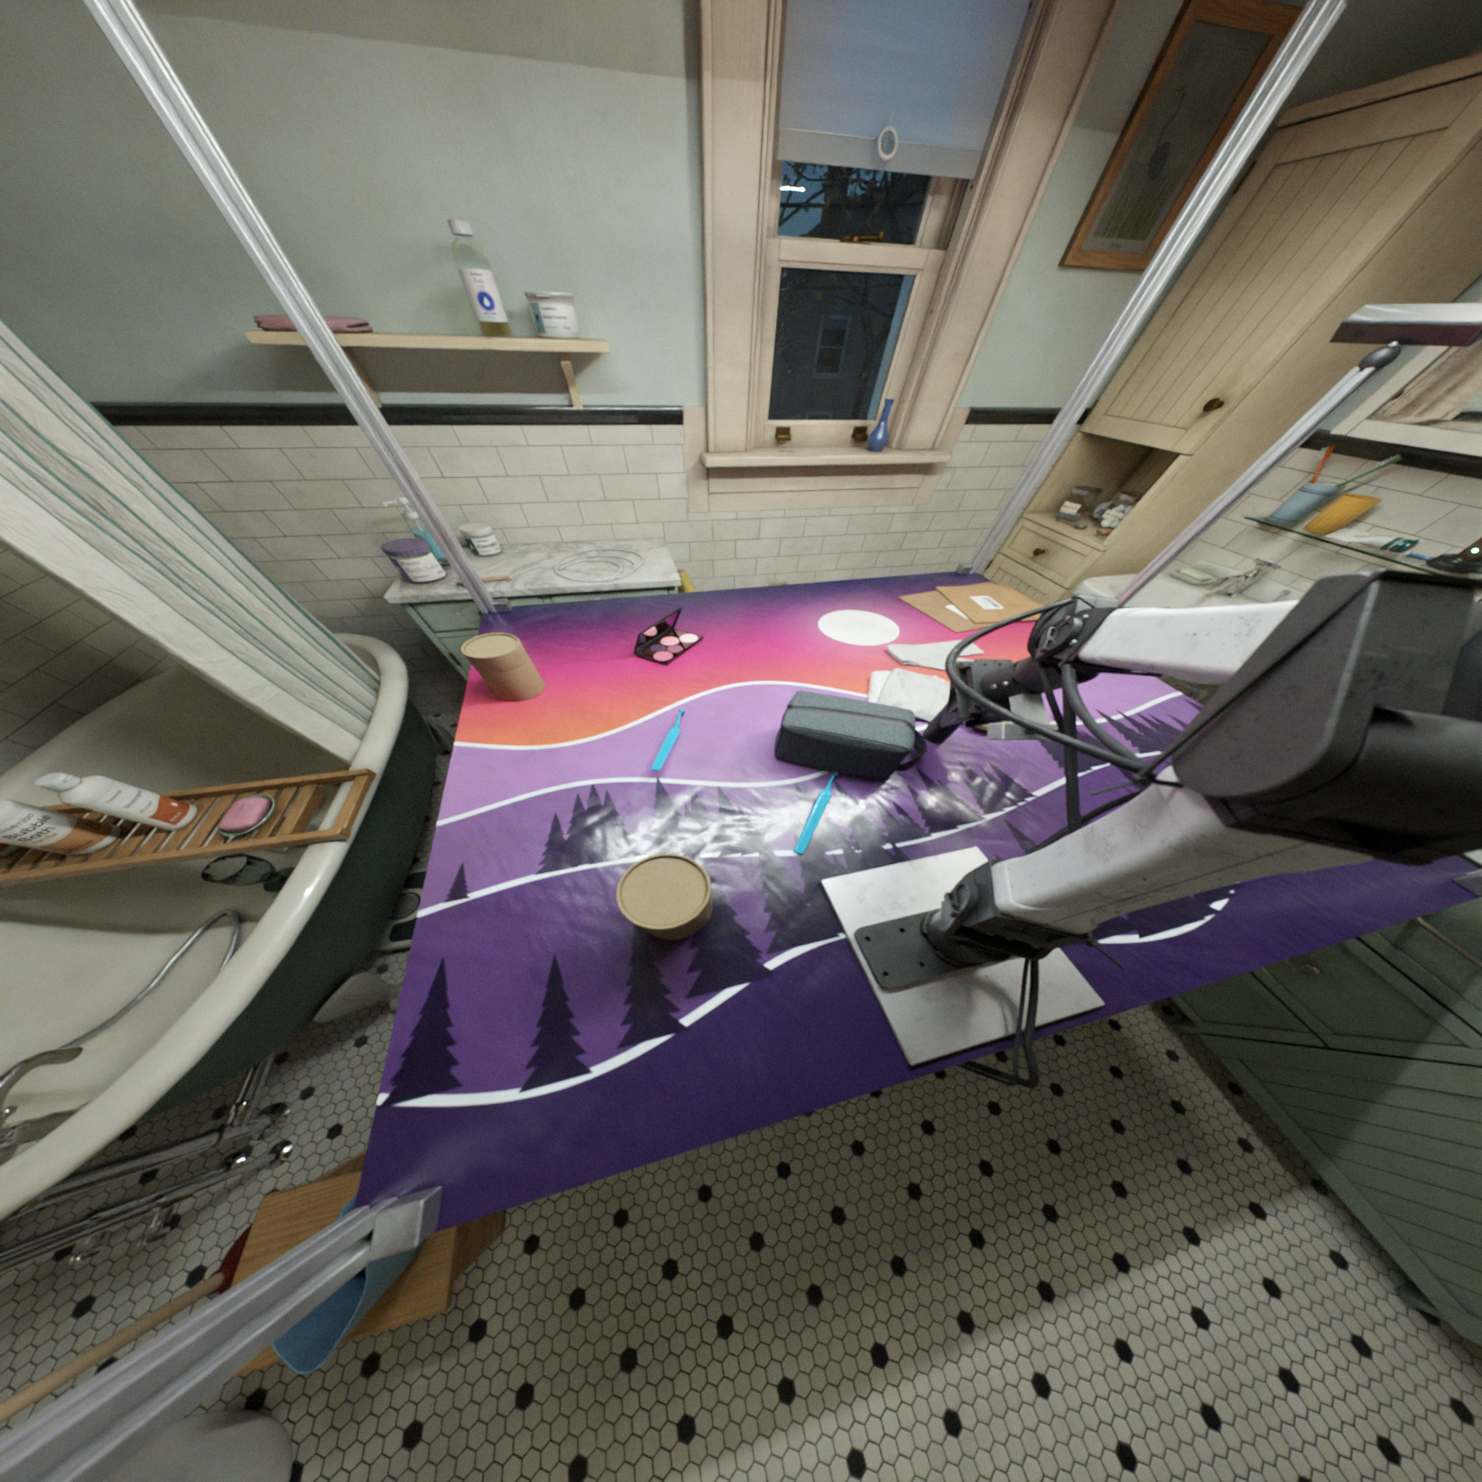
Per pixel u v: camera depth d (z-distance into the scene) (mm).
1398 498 929
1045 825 557
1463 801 143
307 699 893
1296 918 475
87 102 582
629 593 1106
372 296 780
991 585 1067
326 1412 658
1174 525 1200
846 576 1565
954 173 785
